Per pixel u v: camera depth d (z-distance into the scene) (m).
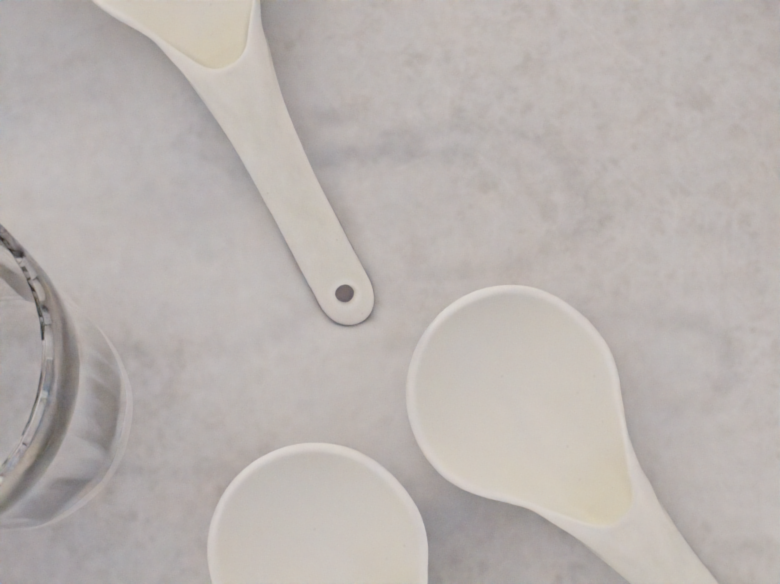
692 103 0.361
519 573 0.341
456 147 0.361
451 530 0.344
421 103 0.363
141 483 0.348
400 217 0.358
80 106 0.366
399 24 0.368
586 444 0.331
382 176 0.360
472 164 0.360
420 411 0.320
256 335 0.354
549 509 0.323
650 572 0.323
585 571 0.341
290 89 0.365
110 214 0.361
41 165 0.364
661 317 0.352
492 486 0.324
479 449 0.328
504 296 0.320
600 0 0.367
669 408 0.347
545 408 0.333
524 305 0.322
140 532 0.346
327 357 0.352
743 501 0.343
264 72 0.345
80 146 0.364
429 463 0.347
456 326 0.320
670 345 0.350
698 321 0.351
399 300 0.354
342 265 0.349
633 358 0.350
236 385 0.352
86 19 0.370
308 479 0.319
